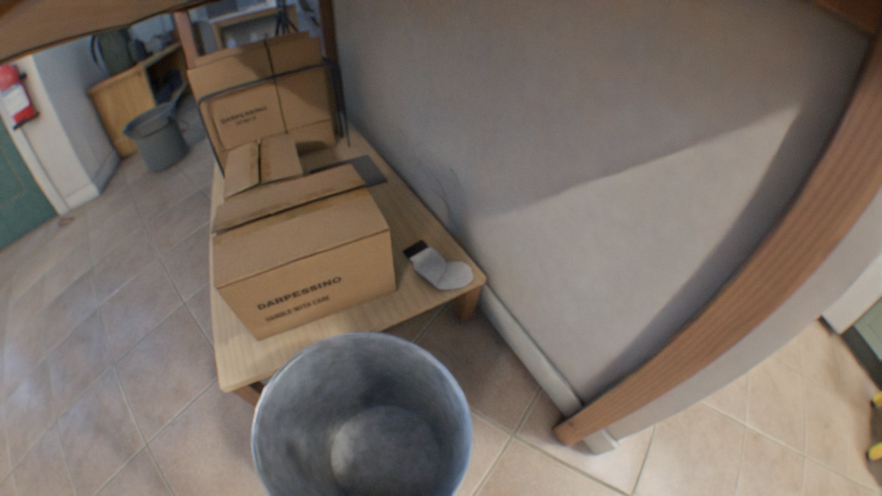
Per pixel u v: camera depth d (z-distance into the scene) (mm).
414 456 535
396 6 622
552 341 572
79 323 660
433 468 518
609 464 502
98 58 1208
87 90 1108
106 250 908
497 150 528
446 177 732
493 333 744
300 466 382
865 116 65
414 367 442
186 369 626
